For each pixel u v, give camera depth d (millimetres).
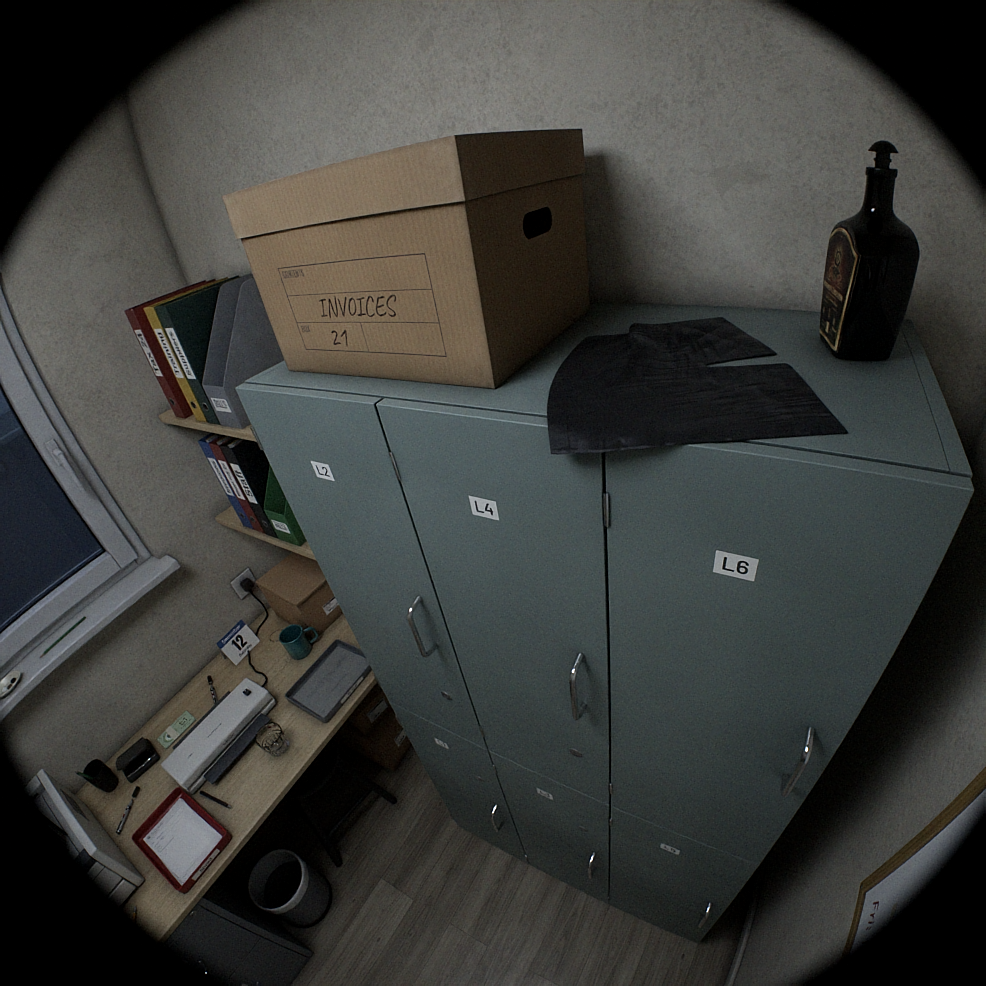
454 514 649
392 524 737
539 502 558
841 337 508
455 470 597
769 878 1347
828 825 945
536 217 738
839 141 545
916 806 559
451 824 1811
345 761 1707
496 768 1143
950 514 346
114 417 1269
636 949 1396
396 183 479
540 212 731
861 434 402
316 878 1568
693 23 540
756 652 529
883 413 424
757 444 413
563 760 934
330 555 904
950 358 618
